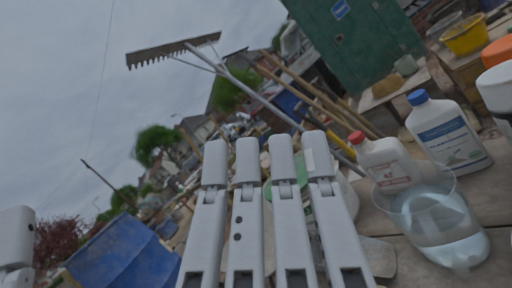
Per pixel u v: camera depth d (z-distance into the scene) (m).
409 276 0.351
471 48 1.343
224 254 1.336
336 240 0.080
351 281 0.072
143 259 1.335
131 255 1.303
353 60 3.238
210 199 0.106
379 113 1.972
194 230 0.092
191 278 0.080
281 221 0.089
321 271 0.451
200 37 1.164
